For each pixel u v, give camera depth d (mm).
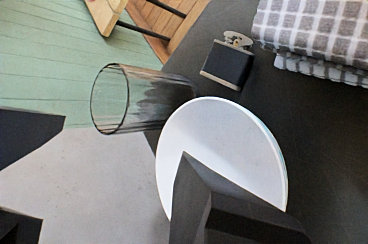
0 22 662
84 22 987
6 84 519
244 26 233
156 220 459
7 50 598
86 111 608
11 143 93
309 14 135
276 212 57
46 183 387
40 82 586
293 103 192
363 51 117
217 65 217
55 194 382
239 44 224
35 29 740
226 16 249
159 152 199
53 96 577
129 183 487
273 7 150
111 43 993
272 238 53
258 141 190
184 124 207
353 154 161
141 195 482
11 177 361
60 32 816
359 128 161
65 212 371
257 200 62
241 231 52
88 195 415
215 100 173
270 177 178
